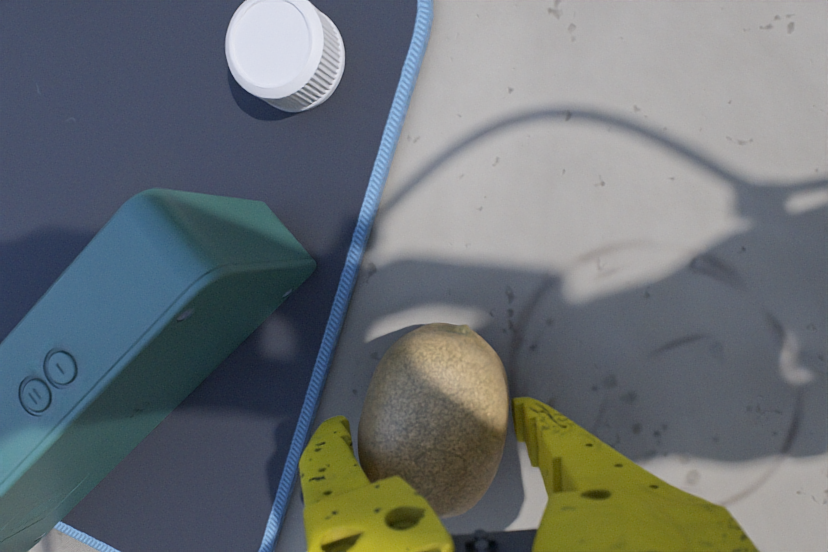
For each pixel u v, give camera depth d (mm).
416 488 133
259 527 191
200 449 194
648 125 160
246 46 161
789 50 151
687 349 162
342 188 176
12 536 175
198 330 142
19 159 202
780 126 152
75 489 185
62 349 130
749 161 155
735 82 154
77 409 130
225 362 190
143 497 201
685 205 159
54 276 202
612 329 166
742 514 162
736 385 160
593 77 162
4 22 199
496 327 173
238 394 189
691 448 163
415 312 179
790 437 158
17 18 198
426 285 177
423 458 131
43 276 203
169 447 197
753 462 160
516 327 172
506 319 172
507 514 177
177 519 198
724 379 160
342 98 174
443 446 131
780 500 159
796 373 156
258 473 190
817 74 150
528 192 168
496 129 169
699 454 163
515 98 167
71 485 177
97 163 195
